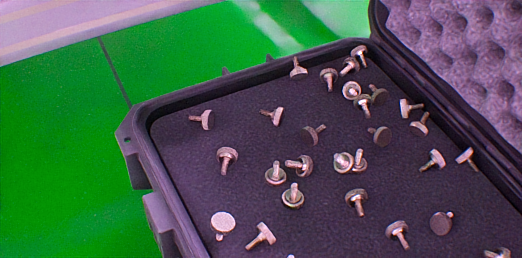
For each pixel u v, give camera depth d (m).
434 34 0.540
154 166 0.479
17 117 0.727
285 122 0.538
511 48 0.438
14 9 0.535
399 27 0.574
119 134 0.516
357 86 0.552
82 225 0.592
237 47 0.832
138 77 0.784
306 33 0.857
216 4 0.926
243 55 0.817
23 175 0.648
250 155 0.507
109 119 0.720
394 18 0.575
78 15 0.576
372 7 0.605
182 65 0.802
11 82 0.784
